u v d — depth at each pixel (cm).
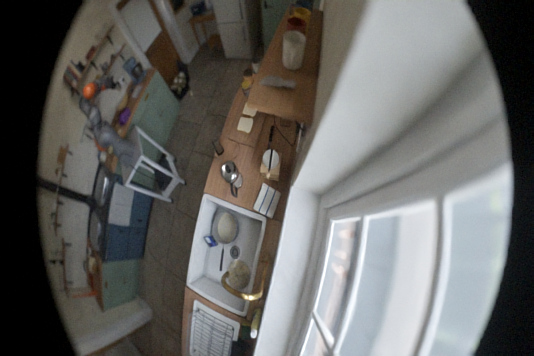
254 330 58.1
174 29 163.9
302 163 50.0
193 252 84.9
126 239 120.0
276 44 48.9
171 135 203.9
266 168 84.9
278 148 98.6
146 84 121.3
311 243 66.3
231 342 65.2
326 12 43.0
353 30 12.1
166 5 117.5
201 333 69.6
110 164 95.5
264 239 86.8
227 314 76.0
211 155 195.4
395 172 20.4
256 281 81.4
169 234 171.3
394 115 16.9
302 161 51.3
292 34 38.9
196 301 74.9
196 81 228.0
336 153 34.1
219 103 214.2
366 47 11.3
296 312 59.3
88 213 76.5
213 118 208.2
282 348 54.7
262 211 88.5
